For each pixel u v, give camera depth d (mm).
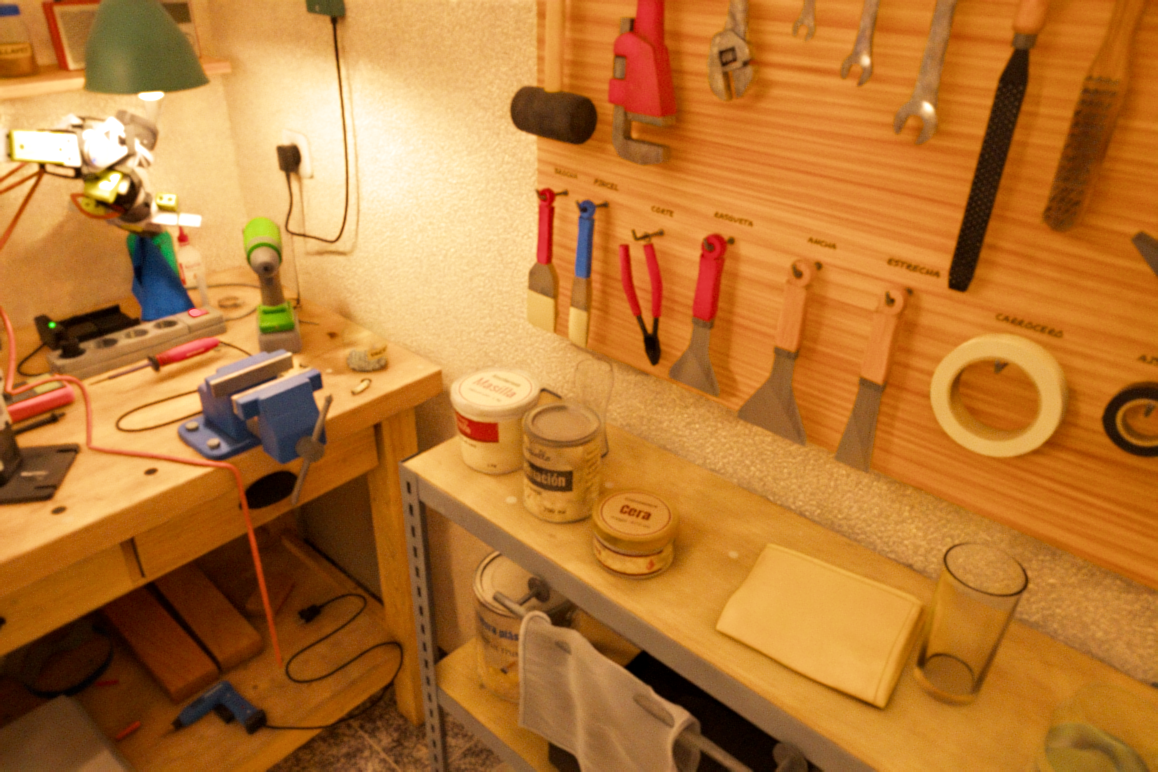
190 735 1540
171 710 1587
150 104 1604
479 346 1424
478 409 1062
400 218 1444
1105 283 722
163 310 1510
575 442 978
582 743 942
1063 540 829
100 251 1634
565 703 960
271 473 1327
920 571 990
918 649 868
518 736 1245
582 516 1039
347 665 1687
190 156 1698
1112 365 742
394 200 1437
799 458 1050
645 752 863
